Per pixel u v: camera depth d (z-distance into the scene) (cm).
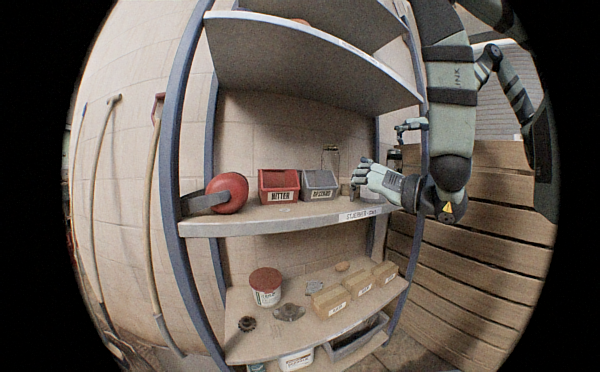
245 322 37.1
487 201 37.2
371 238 86.1
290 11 49.8
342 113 76.1
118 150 27.9
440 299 51.5
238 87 50.5
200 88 46.2
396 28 50.6
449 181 13.4
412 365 41.1
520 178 17.7
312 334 37.8
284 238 67.0
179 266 19.2
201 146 49.2
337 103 68.4
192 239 48.9
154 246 39.7
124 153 30.3
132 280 29.8
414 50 49.9
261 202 38.5
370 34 60.4
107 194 24.1
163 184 17.8
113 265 22.4
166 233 18.1
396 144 98.6
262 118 59.2
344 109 76.5
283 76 46.3
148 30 23.7
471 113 8.6
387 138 93.5
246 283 59.9
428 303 58.2
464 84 8.0
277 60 37.4
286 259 68.1
